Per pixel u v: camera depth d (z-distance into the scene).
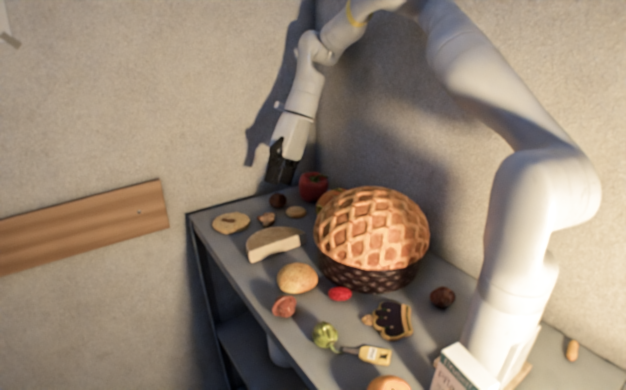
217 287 1.127
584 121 0.470
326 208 0.708
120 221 0.862
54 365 0.908
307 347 0.560
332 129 1.031
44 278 0.816
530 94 0.399
